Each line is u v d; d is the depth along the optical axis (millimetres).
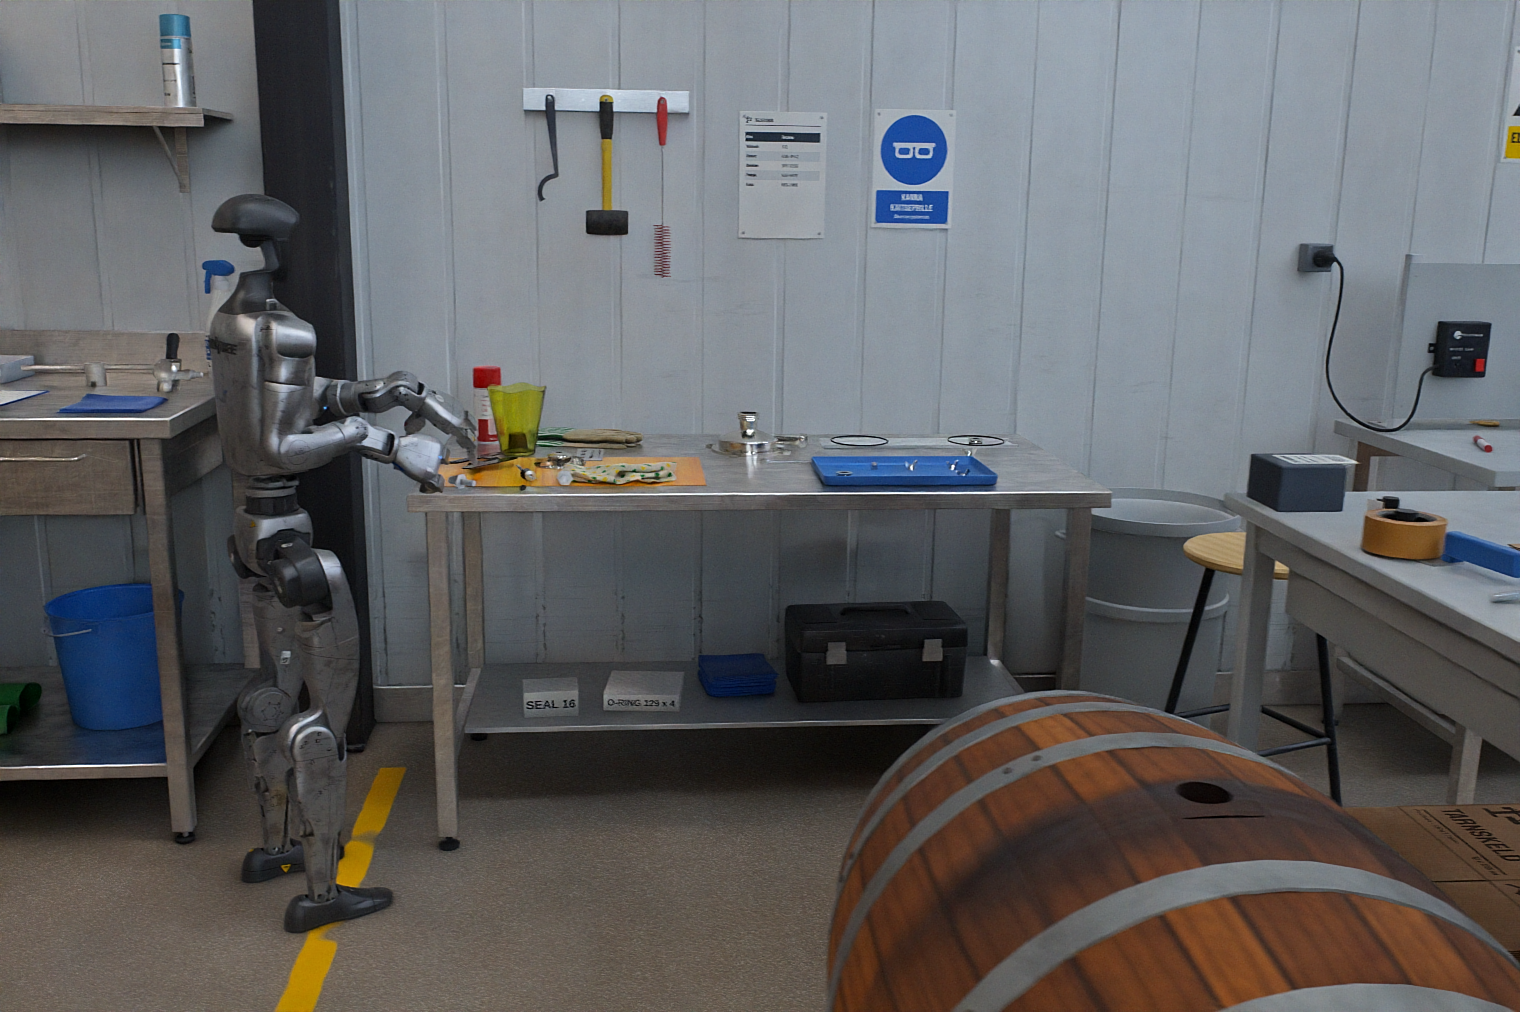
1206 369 3584
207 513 3440
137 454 2738
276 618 2661
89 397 2846
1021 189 3444
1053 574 3669
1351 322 3591
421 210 3323
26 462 2703
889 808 1679
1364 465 3510
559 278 3387
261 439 2353
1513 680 1674
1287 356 3595
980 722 1752
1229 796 1380
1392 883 1252
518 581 3544
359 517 3377
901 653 3199
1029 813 1421
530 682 3133
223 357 2426
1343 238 3540
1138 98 3416
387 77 3251
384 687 3572
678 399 3478
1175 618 3228
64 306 3299
